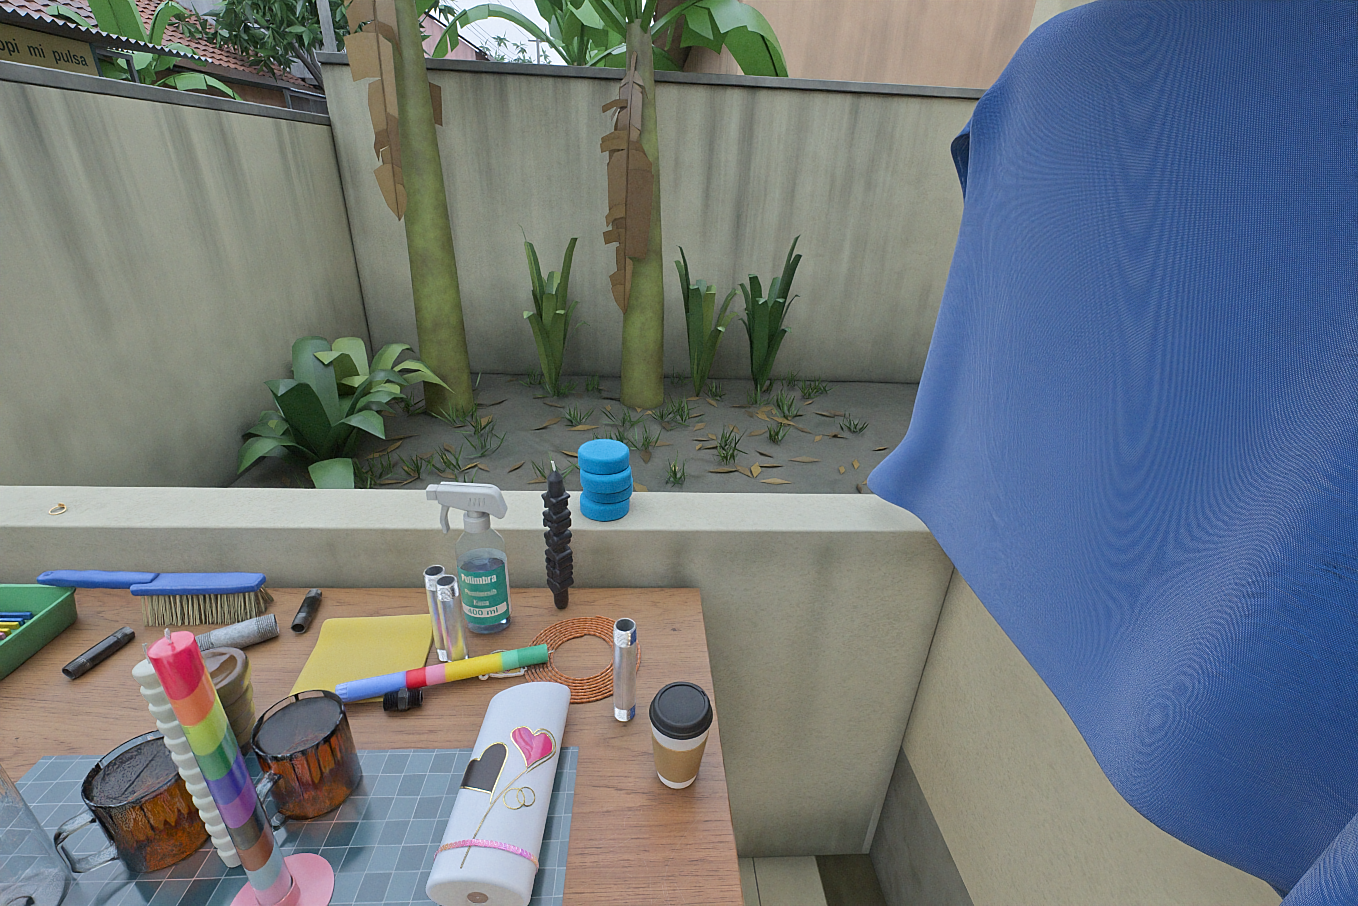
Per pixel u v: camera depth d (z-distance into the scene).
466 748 0.676
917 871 1.100
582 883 0.554
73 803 0.601
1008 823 0.836
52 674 0.747
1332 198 0.361
